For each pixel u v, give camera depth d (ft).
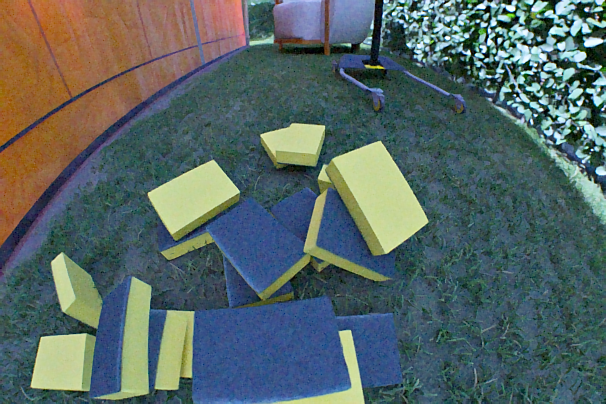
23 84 1.060
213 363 0.509
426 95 3.449
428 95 3.345
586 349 0.470
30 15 0.839
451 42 4.124
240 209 1.129
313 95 3.041
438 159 1.870
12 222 1.099
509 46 2.593
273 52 8.176
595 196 1.369
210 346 0.546
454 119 2.575
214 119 2.527
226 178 1.274
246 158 1.869
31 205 1.363
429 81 4.249
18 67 0.938
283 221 1.223
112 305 0.644
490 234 1.163
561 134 1.874
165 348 0.591
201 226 1.206
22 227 1.224
